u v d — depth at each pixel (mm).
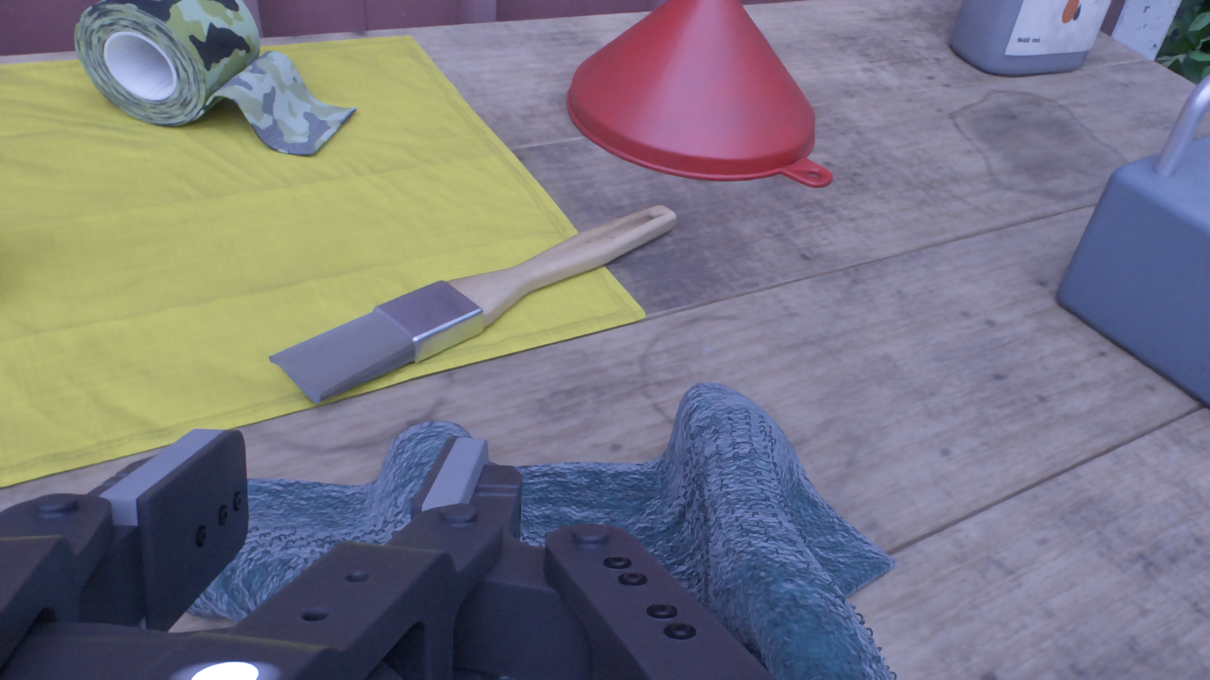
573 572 124
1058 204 559
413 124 493
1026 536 360
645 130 499
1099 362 451
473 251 424
